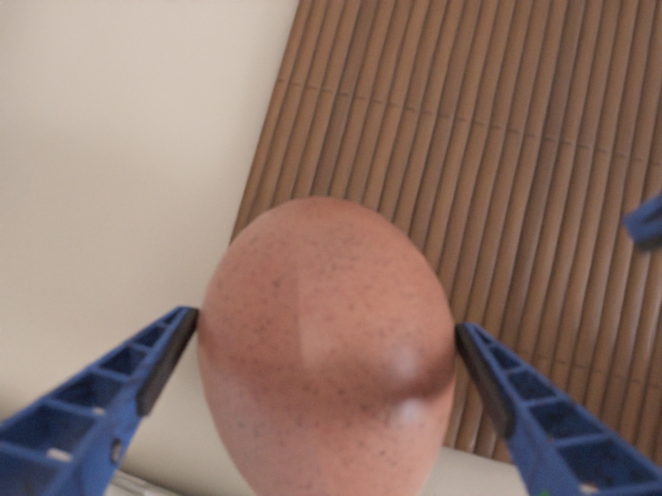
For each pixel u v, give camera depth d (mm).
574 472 66
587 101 136
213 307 87
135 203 148
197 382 139
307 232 85
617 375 125
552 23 140
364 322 76
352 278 79
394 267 83
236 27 153
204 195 147
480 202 135
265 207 140
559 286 130
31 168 153
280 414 75
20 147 154
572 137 135
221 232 145
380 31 144
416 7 144
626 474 63
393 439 77
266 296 79
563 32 139
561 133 135
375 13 145
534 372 82
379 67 143
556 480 59
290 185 140
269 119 143
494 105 138
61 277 147
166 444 137
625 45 137
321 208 91
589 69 137
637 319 127
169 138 150
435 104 140
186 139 150
